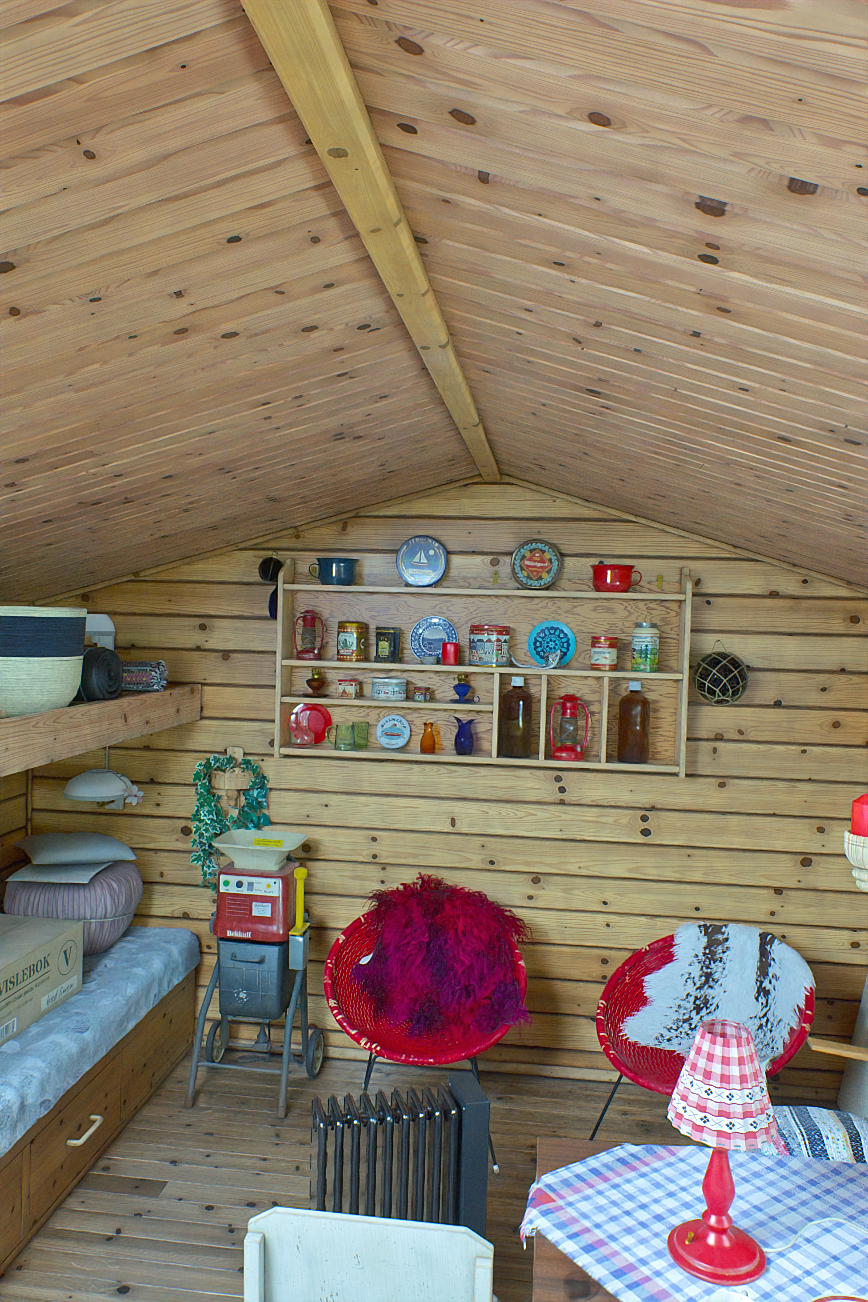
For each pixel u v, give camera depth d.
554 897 3.861
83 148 1.047
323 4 0.876
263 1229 1.618
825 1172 1.936
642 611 3.775
